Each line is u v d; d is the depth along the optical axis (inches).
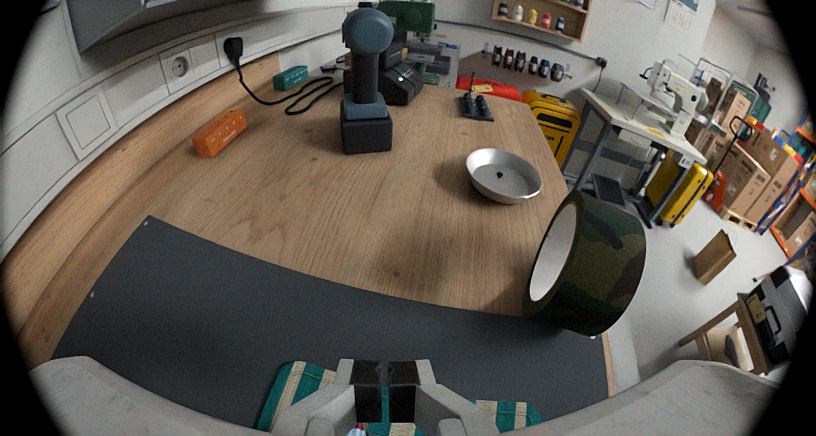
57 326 4.36
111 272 7.29
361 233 10.88
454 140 17.03
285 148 15.33
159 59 10.56
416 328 7.93
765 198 52.99
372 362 3.17
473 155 13.99
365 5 10.33
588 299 5.63
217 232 10.18
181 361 5.80
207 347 6.42
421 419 2.56
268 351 6.81
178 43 11.50
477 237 11.09
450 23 58.77
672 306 42.40
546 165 15.87
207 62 14.80
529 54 59.39
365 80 12.65
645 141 45.80
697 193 50.36
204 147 13.79
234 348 6.64
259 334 7.17
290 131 16.95
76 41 5.10
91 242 8.23
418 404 2.62
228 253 9.28
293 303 8.17
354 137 14.15
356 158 14.80
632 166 66.78
